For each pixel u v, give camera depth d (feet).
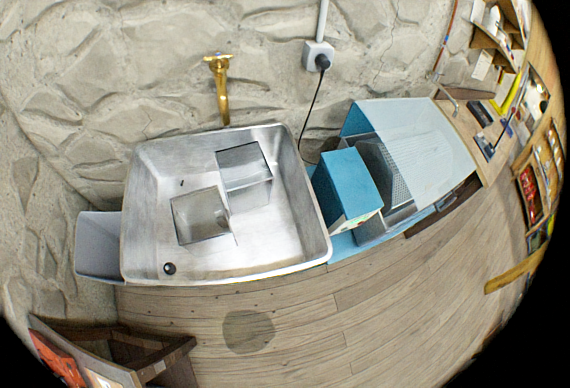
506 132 2.405
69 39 1.117
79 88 1.539
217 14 1.456
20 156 1.391
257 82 2.078
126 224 1.539
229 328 2.765
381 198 1.830
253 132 2.352
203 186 2.599
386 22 1.667
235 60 1.835
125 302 2.780
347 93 2.420
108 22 1.196
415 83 2.469
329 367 1.921
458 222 3.751
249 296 3.283
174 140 2.195
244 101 2.237
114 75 1.600
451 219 3.890
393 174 1.635
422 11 1.508
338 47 1.888
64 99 1.543
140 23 1.322
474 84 2.769
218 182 2.645
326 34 1.757
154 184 2.480
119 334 1.775
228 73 1.929
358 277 3.407
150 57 1.594
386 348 1.914
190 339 2.305
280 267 1.945
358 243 2.145
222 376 1.857
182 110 2.148
